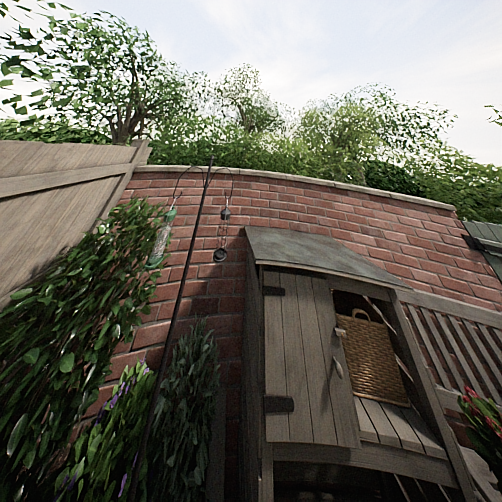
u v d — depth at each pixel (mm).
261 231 1167
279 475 959
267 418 689
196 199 1285
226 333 1079
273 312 766
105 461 735
